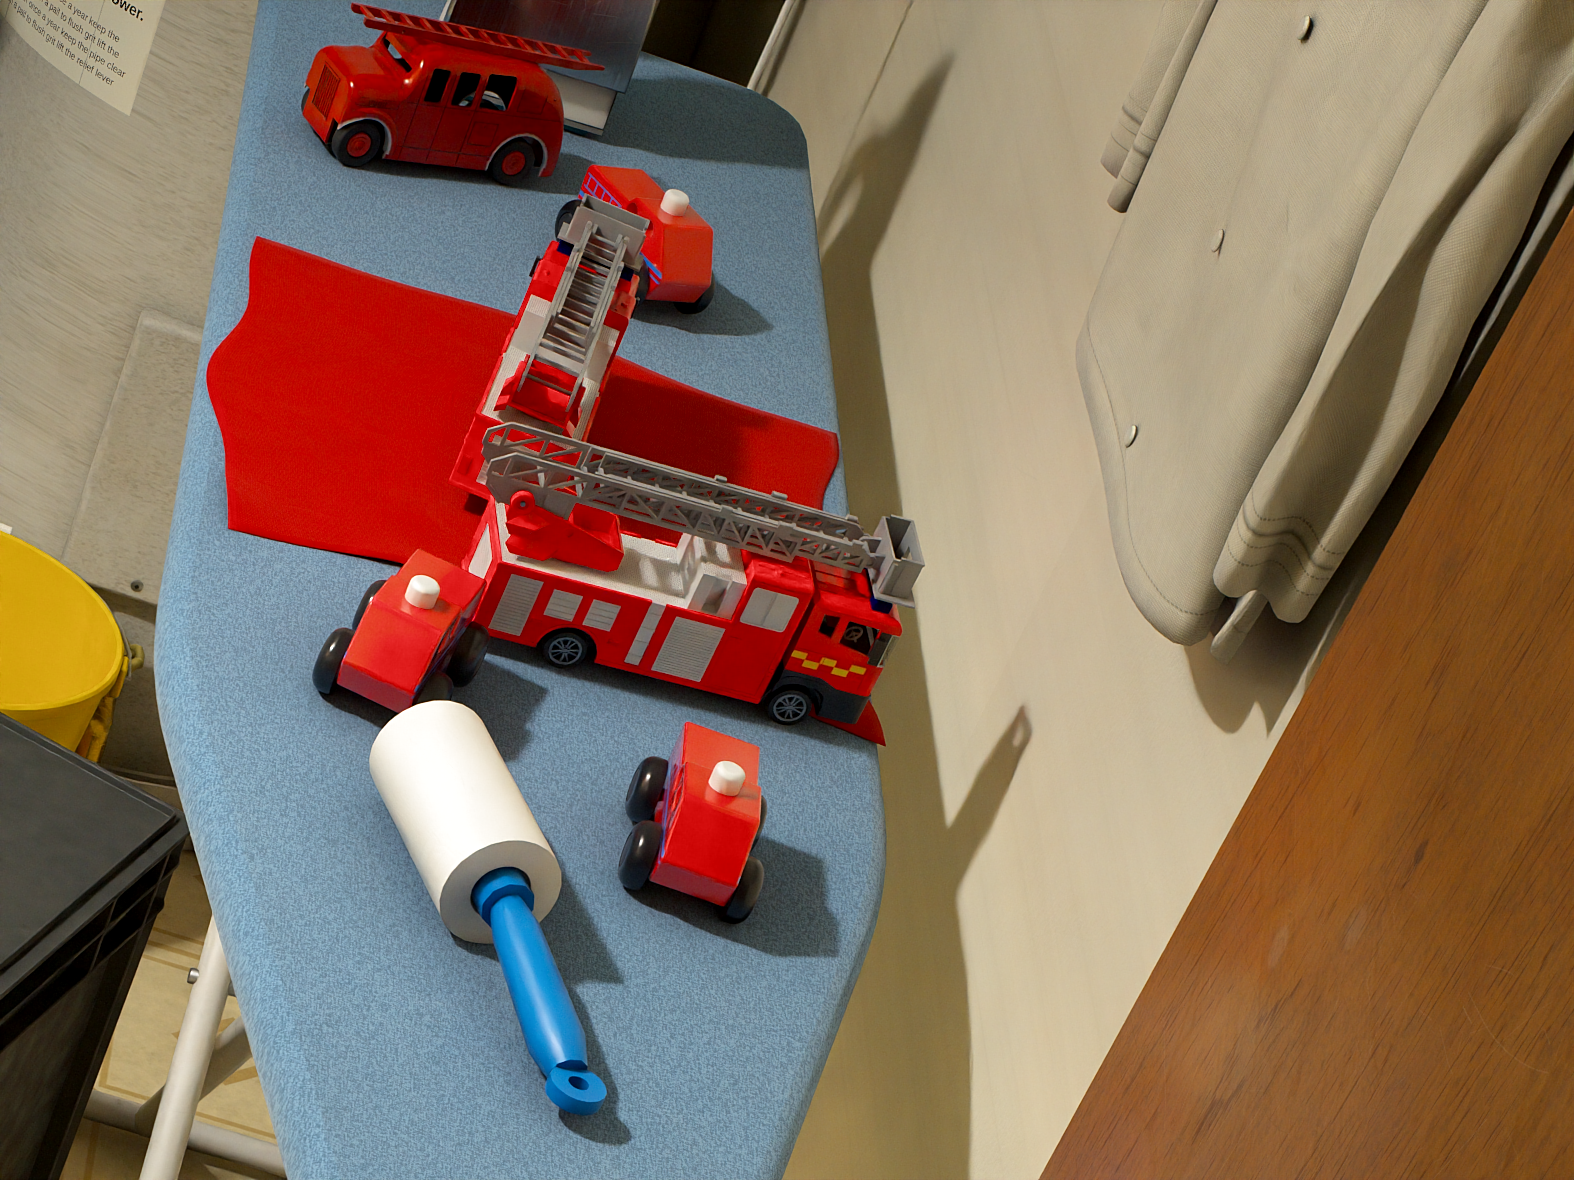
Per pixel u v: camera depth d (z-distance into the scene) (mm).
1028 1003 1884
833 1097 2161
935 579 2266
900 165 2656
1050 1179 1326
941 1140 1953
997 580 2143
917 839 2147
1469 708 1089
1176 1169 1202
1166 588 1699
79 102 3086
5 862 2488
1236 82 1811
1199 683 1782
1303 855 1183
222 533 1954
